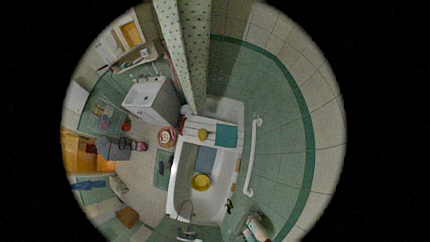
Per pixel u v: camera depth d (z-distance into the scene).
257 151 0.512
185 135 0.794
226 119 1.185
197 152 1.197
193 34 0.149
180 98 1.166
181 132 0.743
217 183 1.038
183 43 0.166
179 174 0.835
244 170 0.625
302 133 0.164
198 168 1.138
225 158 1.060
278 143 0.317
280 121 0.319
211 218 0.612
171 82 0.828
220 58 0.462
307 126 0.137
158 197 1.099
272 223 0.117
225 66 0.527
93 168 0.864
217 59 0.477
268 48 0.222
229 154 0.967
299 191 0.098
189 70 0.315
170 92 0.888
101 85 0.492
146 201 1.045
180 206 0.747
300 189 0.099
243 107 0.915
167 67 0.602
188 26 0.110
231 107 0.957
